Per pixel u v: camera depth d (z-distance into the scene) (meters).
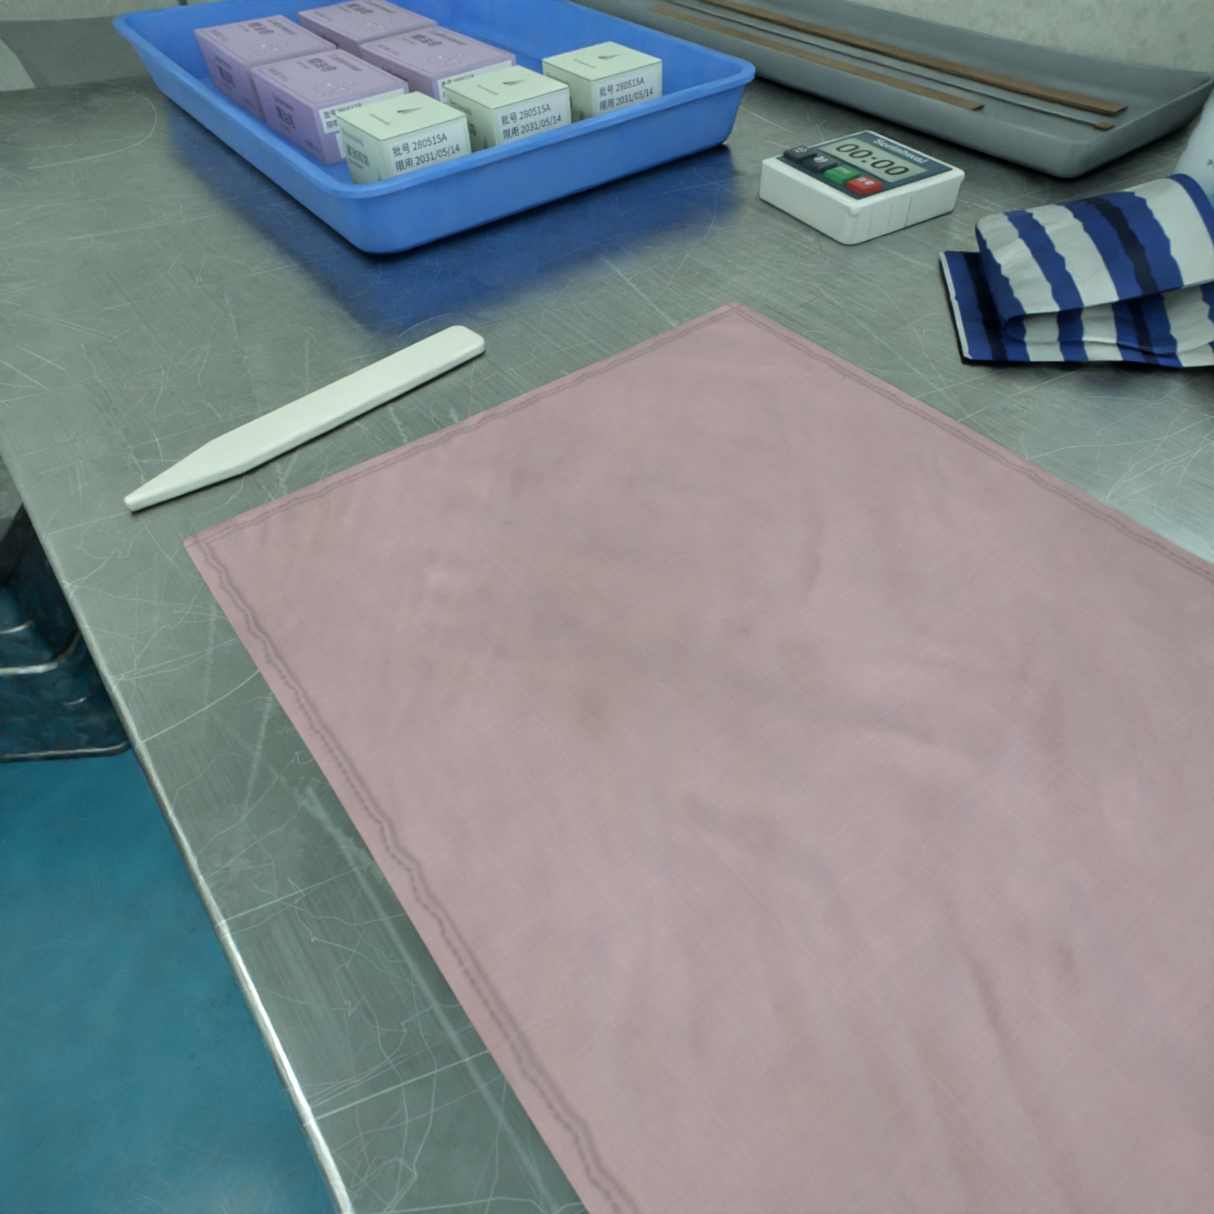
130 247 0.462
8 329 0.407
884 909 0.206
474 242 0.453
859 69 0.595
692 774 0.232
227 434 0.336
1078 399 0.342
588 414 0.345
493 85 0.478
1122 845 0.214
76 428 0.352
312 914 0.211
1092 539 0.287
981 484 0.307
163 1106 0.862
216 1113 0.856
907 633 0.262
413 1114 0.181
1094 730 0.237
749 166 0.506
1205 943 0.198
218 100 0.494
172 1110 0.859
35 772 1.131
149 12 0.608
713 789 0.228
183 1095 0.868
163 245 0.463
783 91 0.589
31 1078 0.887
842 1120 0.177
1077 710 0.242
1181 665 0.251
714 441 0.330
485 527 0.302
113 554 0.301
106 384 0.373
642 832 0.221
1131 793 0.224
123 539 0.306
